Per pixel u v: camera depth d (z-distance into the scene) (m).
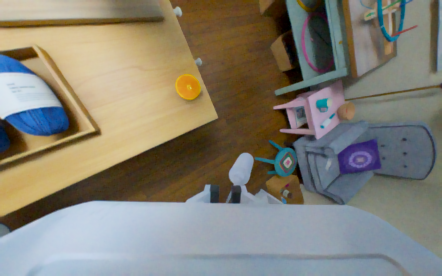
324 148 1.213
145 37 0.364
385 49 0.931
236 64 1.324
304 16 1.143
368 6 0.859
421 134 1.087
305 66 1.200
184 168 1.198
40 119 0.249
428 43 0.977
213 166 1.314
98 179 0.951
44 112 0.255
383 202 1.302
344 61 0.931
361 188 1.513
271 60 1.500
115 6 0.320
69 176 0.324
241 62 1.345
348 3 0.776
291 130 1.486
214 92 1.254
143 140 0.382
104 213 0.077
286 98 1.645
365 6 0.812
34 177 0.300
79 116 0.319
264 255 0.058
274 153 1.640
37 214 0.840
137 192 1.060
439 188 1.232
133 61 0.357
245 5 1.311
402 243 0.066
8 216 0.791
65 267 0.051
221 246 0.060
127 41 0.348
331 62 1.326
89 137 0.333
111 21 0.328
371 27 0.897
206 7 1.159
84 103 0.324
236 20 1.285
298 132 1.411
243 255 0.058
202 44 1.171
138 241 0.061
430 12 0.921
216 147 1.310
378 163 1.354
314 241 0.065
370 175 1.447
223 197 1.392
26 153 0.272
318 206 0.094
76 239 0.061
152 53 0.373
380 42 0.968
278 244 0.063
